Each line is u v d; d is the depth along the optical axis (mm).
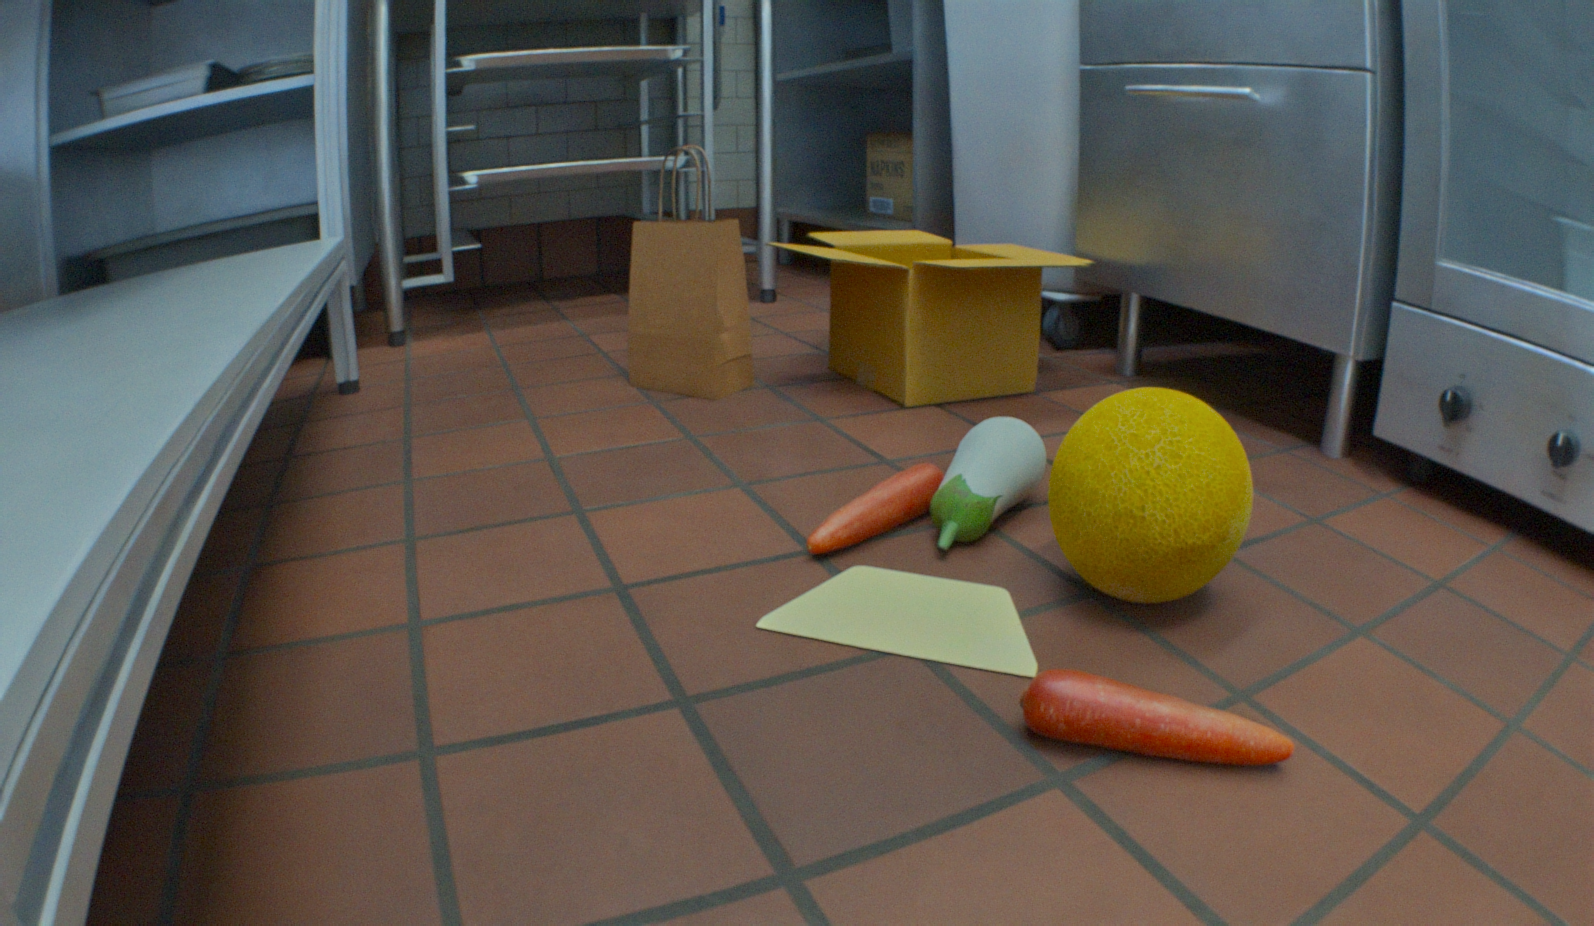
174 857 337
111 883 308
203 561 654
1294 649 524
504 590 623
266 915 316
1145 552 527
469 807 405
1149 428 529
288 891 333
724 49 2090
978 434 732
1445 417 687
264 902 323
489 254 2045
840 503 773
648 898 356
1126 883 352
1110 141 1056
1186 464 513
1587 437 549
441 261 2001
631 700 500
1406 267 725
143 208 1536
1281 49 762
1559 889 276
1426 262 700
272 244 1306
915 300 998
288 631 555
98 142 1149
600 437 948
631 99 2047
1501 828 330
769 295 1706
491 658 537
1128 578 545
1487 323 644
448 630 568
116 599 168
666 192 2172
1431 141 654
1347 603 577
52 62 936
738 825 403
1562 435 556
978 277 1023
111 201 1321
